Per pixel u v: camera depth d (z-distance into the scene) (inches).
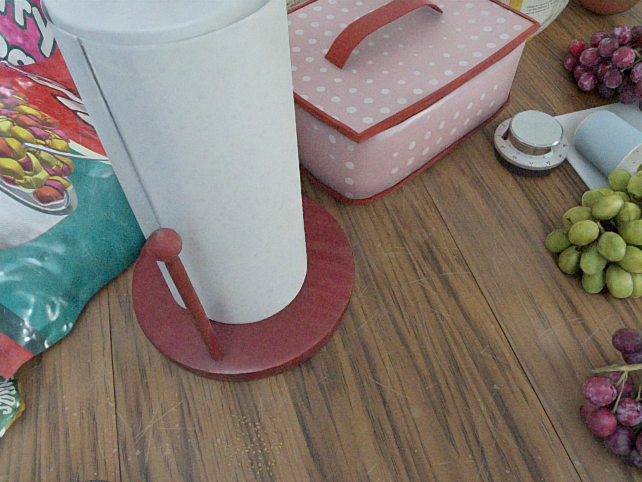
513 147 21.93
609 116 21.39
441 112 20.14
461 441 16.13
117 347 18.28
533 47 27.74
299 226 16.18
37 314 17.44
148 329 17.71
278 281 16.53
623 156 20.47
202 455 16.09
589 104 24.99
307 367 17.69
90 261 18.78
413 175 21.73
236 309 16.79
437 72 20.07
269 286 16.37
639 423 15.43
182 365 17.11
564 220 19.00
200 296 16.46
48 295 17.73
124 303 19.31
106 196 19.30
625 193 19.13
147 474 15.80
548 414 16.50
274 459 15.98
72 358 18.06
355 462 15.86
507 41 20.92
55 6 9.36
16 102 19.10
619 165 22.28
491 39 21.13
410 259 20.10
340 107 18.91
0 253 17.60
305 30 21.87
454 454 15.91
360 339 18.23
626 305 18.66
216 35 9.21
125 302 19.33
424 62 20.53
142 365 17.87
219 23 9.20
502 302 18.89
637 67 22.81
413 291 19.28
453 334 18.24
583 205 19.35
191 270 15.14
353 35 20.16
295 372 17.59
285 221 14.79
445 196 21.85
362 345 18.10
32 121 19.04
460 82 19.61
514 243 20.38
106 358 18.03
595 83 24.69
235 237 13.75
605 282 18.59
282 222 14.65
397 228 20.98
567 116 24.43
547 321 18.40
